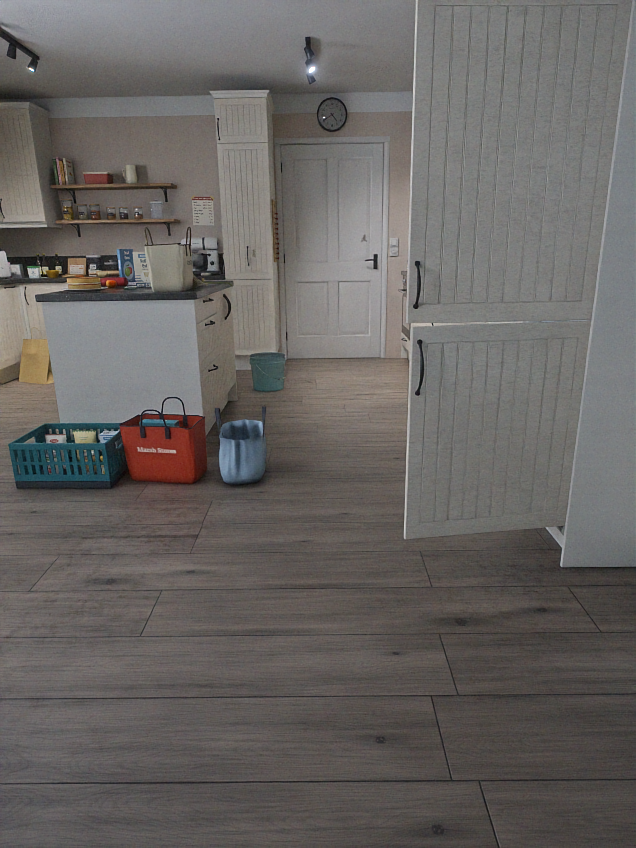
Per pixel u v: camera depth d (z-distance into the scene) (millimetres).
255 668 1547
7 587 1947
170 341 3018
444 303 1743
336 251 5754
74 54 4208
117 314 2977
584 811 1139
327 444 3352
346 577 1974
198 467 2822
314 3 3415
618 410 1837
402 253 5748
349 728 1347
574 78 1569
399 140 5438
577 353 1796
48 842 1095
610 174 1638
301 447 3308
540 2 1511
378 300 5897
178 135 5437
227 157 4945
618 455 1883
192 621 1750
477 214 1669
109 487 2759
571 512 1947
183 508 2534
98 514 2488
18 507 2571
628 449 1877
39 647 1644
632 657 1566
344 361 5916
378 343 6031
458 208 1660
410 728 1344
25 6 3393
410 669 1534
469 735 1322
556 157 1627
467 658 1572
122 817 1142
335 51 4232
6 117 5064
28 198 5265
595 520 1955
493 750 1281
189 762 1263
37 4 3369
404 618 1748
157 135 5438
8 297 5101
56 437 2973
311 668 1543
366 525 2348
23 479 2766
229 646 1635
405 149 5461
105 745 1311
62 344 3026
